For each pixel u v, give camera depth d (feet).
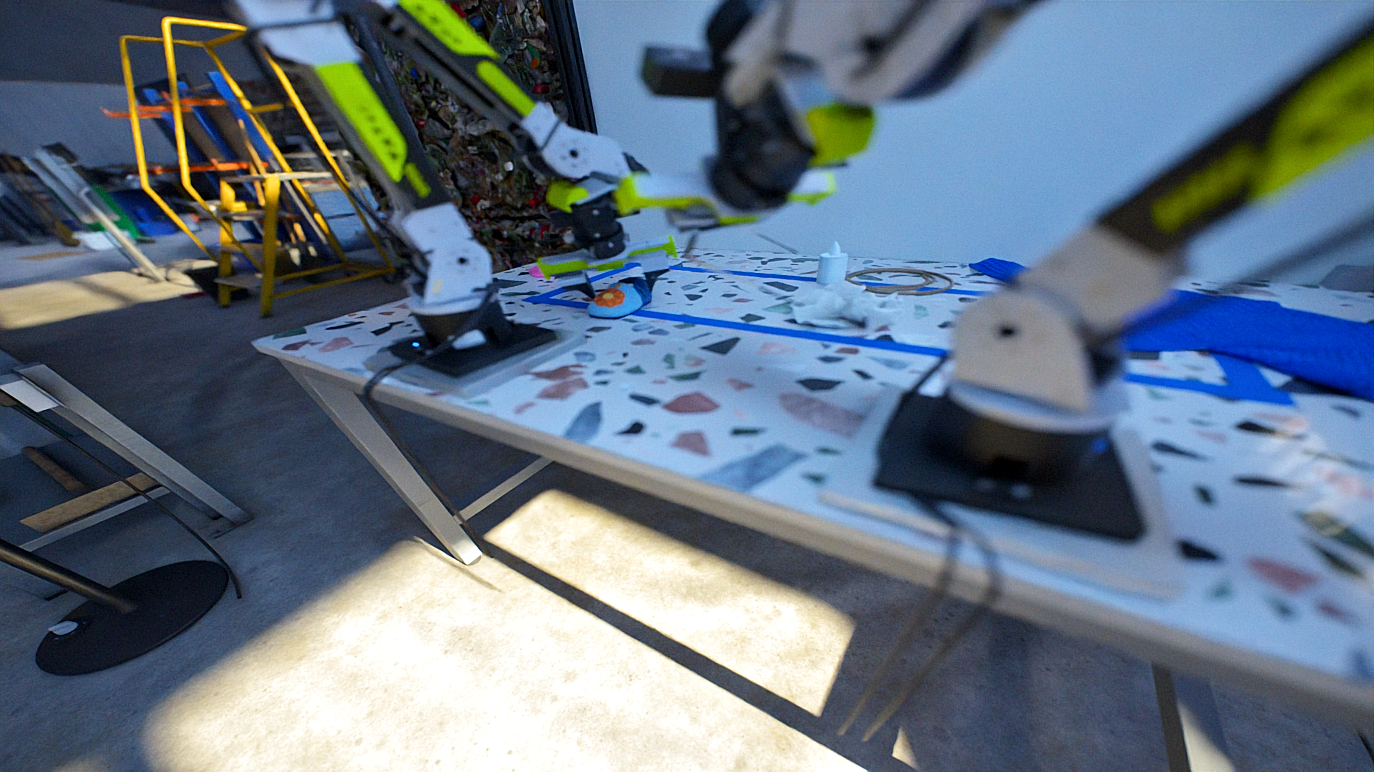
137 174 24.230
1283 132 0.508
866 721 2.663
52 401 3.150
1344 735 2.487
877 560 1.094
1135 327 0.687
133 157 36.551
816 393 1.518
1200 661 0.839
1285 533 0.924
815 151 0.928
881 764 2.479
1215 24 1.847
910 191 2.722
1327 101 0.476
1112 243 0.665
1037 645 2.998
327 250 14.210
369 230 11.443
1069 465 0.910
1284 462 1.107
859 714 2.697
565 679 2.962
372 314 2.543
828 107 0.855
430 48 1.400
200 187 33.876
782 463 1.203
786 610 3.311
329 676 3.059
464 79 1.488
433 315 1.635
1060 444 0.860
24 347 9.375
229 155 13.200
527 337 1.847
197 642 3.329
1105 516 0.865
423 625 3.355
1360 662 0.704
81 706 2.970
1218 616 0.780
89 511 3.789
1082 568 0.831
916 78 0.733
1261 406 1.320
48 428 3.251
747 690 2.846
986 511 0.938
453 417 1.751
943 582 0.804
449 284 1.609
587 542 3.977
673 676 2.944
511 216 5.517
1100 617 0.840
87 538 4.342
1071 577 0.860
